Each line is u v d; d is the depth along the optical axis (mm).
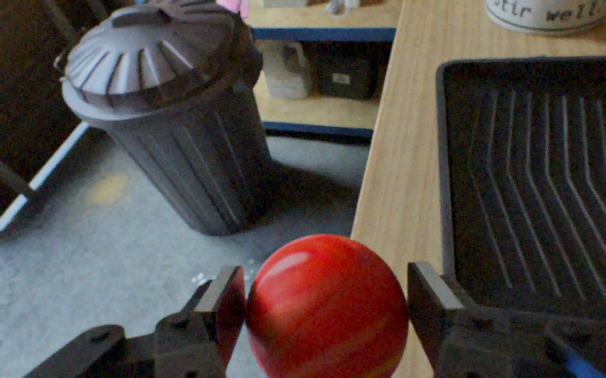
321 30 1188
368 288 118
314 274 119
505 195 310
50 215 1639
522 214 299
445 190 303
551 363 82
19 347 1284
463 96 383
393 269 338
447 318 99
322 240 133
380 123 451
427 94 468
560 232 289
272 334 117
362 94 1542
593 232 288
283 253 133
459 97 382
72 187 1724
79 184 1728
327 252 125
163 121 891
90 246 1498
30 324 1331
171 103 880
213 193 1201
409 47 533
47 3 1665
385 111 462
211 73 913
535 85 390
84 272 1427
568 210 300
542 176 321
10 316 1364
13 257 1530
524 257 276
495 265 274
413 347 296
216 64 922
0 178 1605
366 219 374
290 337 113
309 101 1631
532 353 85
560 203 304
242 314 136
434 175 392
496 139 347
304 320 113
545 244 283
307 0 1278
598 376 71
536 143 343
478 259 277
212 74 916
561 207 302
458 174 324
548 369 82
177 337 90
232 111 1030
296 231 1381
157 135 960
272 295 121
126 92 859
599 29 488
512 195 310
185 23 950
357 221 374
